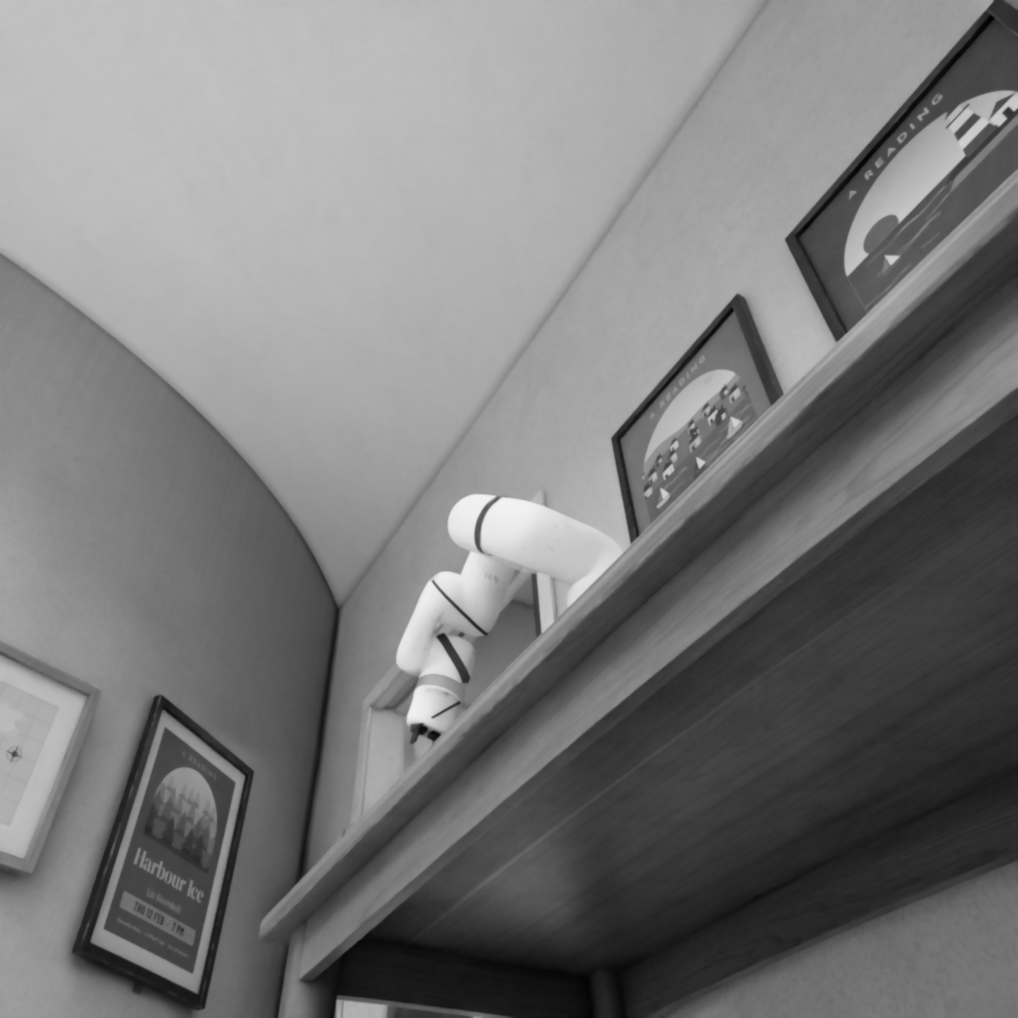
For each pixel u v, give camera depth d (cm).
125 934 217.0
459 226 266.3
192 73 235.3
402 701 311.2
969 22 159.5
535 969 139.6
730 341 186.1
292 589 341.7
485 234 268.5
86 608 237.8
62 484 247.5
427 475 339.7
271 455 329.1
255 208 260.6
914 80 166.4
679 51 235.7
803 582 74.4
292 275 276.1
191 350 294.8
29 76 235.8
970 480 66.4
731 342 185.6
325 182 255.7
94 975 208.0
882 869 108.7
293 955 121.9
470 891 118.6
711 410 183.2
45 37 229.6
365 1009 249.6
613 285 251.4
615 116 246.1
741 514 68.1
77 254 269.9
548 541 105.7
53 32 228.9
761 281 185.9
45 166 251.6
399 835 104.8
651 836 109.0
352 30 229.1
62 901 205.4
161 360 297.3
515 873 115.3
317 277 276.8
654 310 223.8
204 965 240.5
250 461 330.9
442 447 329.5
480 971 134.7
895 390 58.9
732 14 230.7
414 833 101.3
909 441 56.4
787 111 201.1
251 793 282.3
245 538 314.9
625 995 140.4
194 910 241.3
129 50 231.6
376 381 306.2
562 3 226.7
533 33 231.0
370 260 273.2
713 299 200.2
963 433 53.6
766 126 206.8
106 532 253.8
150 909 226.3
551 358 274.2
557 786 99.1
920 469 55.5
